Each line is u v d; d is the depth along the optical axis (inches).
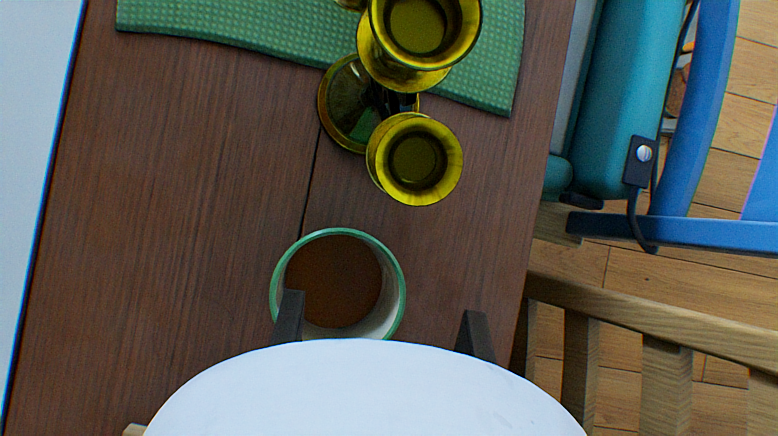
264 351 3.18
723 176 50.65
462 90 16.58
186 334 15.67
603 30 25.32
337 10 16.06
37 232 15.09
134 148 15.41
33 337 15.09
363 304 15.63
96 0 15.22
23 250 14.91
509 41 16.77
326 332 15.00
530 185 17.05
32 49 14.88
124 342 15.43
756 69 50.99
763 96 51.12
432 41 8.47
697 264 50.33
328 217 16.19
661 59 21.60
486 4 16.66
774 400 14.47
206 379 3.09
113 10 15.29
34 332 15.09
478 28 7.80
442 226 16.68
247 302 15.90
